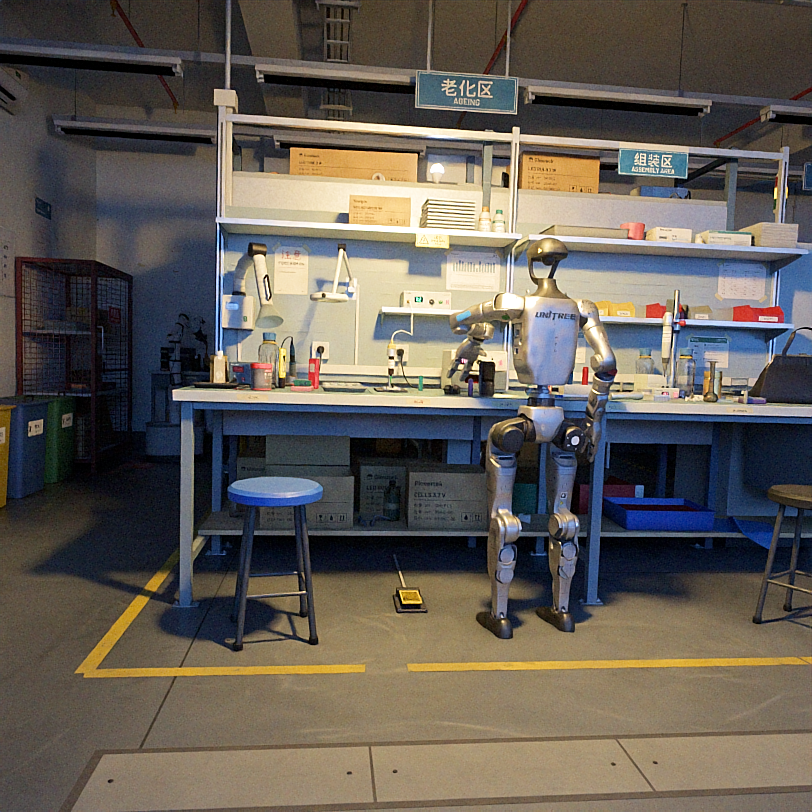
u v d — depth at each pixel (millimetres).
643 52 5032
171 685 1841
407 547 3282
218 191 2957
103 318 5521
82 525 3494
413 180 3300
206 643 2117
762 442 3159
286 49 4338
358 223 2842
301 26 4789
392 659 2047
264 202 3095
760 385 2780
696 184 7151
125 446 5759
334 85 4174
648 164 3152
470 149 5547
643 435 3375
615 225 3279
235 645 2064
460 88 3745
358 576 2819
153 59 3982
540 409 2213
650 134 6786
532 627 2333
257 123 2967
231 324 2912
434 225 2882
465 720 1711
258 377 2386
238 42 5086
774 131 6316
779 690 1929
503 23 4672
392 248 3076
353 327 3083
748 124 5456
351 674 1941
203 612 2370
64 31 5002
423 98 3731
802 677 2017
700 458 3723
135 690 1808
